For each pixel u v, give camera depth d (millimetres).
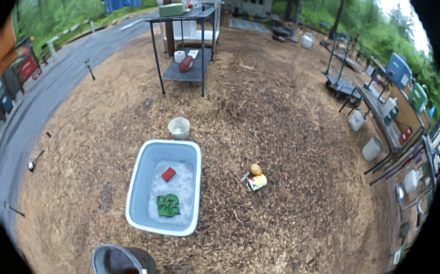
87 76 1705
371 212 554
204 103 1295
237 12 4744
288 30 3380
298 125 1177
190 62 1306
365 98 893
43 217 400
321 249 505
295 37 3682
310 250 522
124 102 1283
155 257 523
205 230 658
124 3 543
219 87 1462
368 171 770
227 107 1274
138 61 1885
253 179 798
